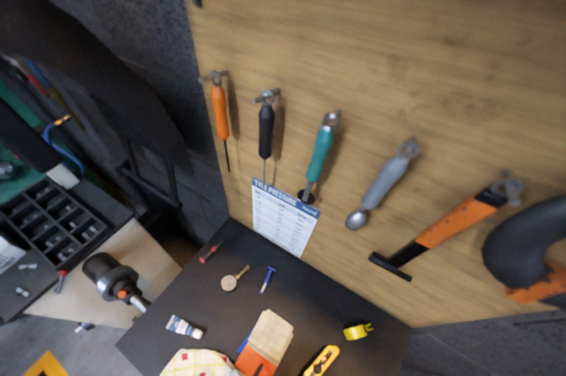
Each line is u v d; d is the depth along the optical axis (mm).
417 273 429
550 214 204
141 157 975
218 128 398
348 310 627
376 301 613
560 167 205
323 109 300
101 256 869
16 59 901
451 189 277
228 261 708
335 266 605
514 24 165
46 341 1393
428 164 272
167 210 1467
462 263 349
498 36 173
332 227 483
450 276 384
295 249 671
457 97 212
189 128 572
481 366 580
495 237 244
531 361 452
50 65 249
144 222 1051
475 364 586
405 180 304
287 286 664
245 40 294
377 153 300
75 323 1447
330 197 417
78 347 1374
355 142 307
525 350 439
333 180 382
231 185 618
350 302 639
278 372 552
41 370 1313
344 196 394
